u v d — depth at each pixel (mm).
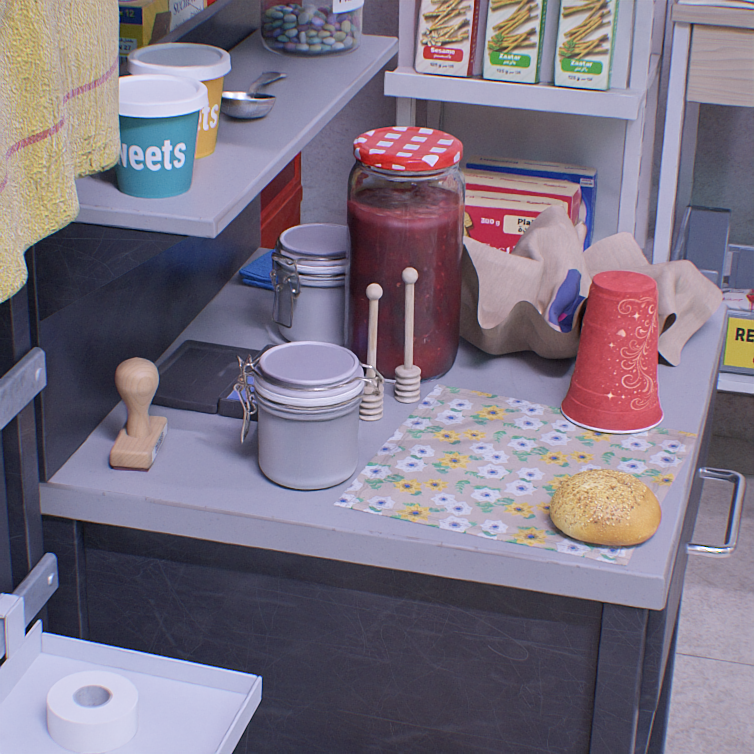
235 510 1275
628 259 1637
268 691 1349
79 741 1179
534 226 1599
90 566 1343
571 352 1489
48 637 1275
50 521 1321
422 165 1386
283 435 1283
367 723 1338
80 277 1229
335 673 1327
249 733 1370
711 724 2512
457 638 1288
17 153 966
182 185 1223
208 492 1298
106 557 1336
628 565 1220
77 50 1013
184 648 1352
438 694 1312
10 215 936
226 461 1341
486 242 2653
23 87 954
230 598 1323
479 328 1474
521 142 2852
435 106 2849
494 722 1309
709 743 2472
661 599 1216
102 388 1383
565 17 2492
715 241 3055
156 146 1197
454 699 1310
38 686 1246
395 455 1353
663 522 1275
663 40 2720
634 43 2528
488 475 1329
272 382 1270
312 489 1305
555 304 1527
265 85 1470
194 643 1348
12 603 1227
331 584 1296
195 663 1254
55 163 985
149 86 1222
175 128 1196
